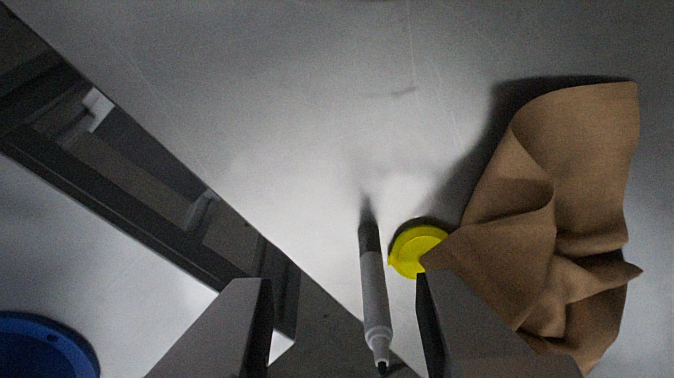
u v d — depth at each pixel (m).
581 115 0.383
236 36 0.344
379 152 0.393
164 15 0.334
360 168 0.397
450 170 0.406
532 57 0.371
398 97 0.375
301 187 0.399
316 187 0.401
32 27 0.329
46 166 0.423
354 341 1.602
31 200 0.414
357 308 0.458
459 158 0.402
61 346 0.470
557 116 0.385
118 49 0.341
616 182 0.420
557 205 0.427
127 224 0.444
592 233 0.421
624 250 0.459
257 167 0.388
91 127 1.082
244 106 0.366
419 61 0.364
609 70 0.382
